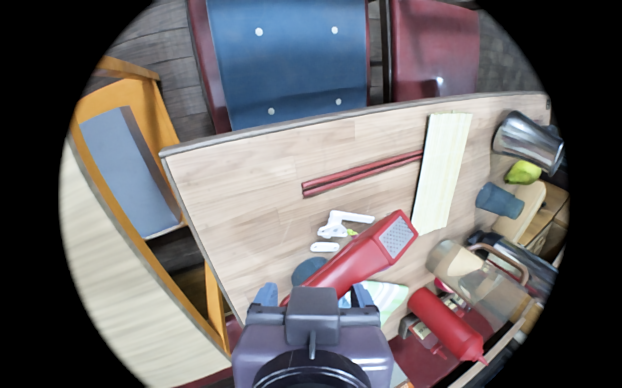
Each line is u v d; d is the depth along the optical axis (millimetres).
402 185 376
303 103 474
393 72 582
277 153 261
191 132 809
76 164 166
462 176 446
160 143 655
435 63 604
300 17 397
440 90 653
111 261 213
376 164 324
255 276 326
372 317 152
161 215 651
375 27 921
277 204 290
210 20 345
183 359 316
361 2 427
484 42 1220
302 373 100
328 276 226
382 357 116
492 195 549
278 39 400
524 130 382
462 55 633
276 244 317
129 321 250
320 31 423
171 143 669
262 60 405
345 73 483
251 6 357
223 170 244
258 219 288
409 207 410
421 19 526
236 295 326
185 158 222
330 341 123
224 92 408
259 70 411
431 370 832
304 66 442
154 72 618
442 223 464
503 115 428
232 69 391
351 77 493
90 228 191
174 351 301
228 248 287
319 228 338
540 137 359
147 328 265
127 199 590
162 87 707
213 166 237
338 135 285
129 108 567
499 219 625
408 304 582
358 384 101
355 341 127
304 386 99
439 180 402
